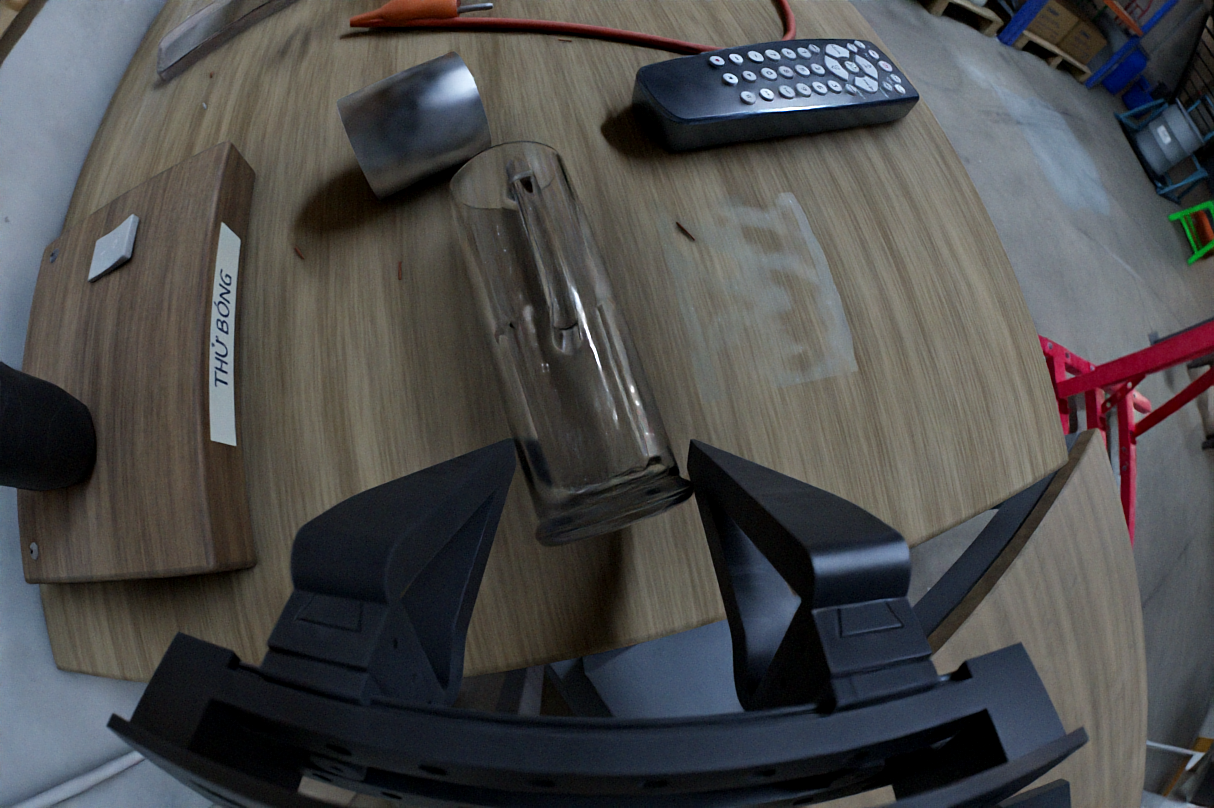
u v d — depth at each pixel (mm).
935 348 186
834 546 71
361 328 170
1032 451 181
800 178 197
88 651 128
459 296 174
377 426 163
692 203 189
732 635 105
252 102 191
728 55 184
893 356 183
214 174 148
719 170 194
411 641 78
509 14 210
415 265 176
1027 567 174
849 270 189
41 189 146
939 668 163
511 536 159
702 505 131
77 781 95
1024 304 198
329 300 171
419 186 183
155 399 129
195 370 132
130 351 131
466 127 155
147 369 130
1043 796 138
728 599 109
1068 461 200
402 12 192
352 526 76
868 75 192
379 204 180
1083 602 172
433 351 170
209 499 127
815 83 184
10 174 114
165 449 126
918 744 53
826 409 176
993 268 200
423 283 175
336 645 62
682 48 207
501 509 134
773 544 85
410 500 91
